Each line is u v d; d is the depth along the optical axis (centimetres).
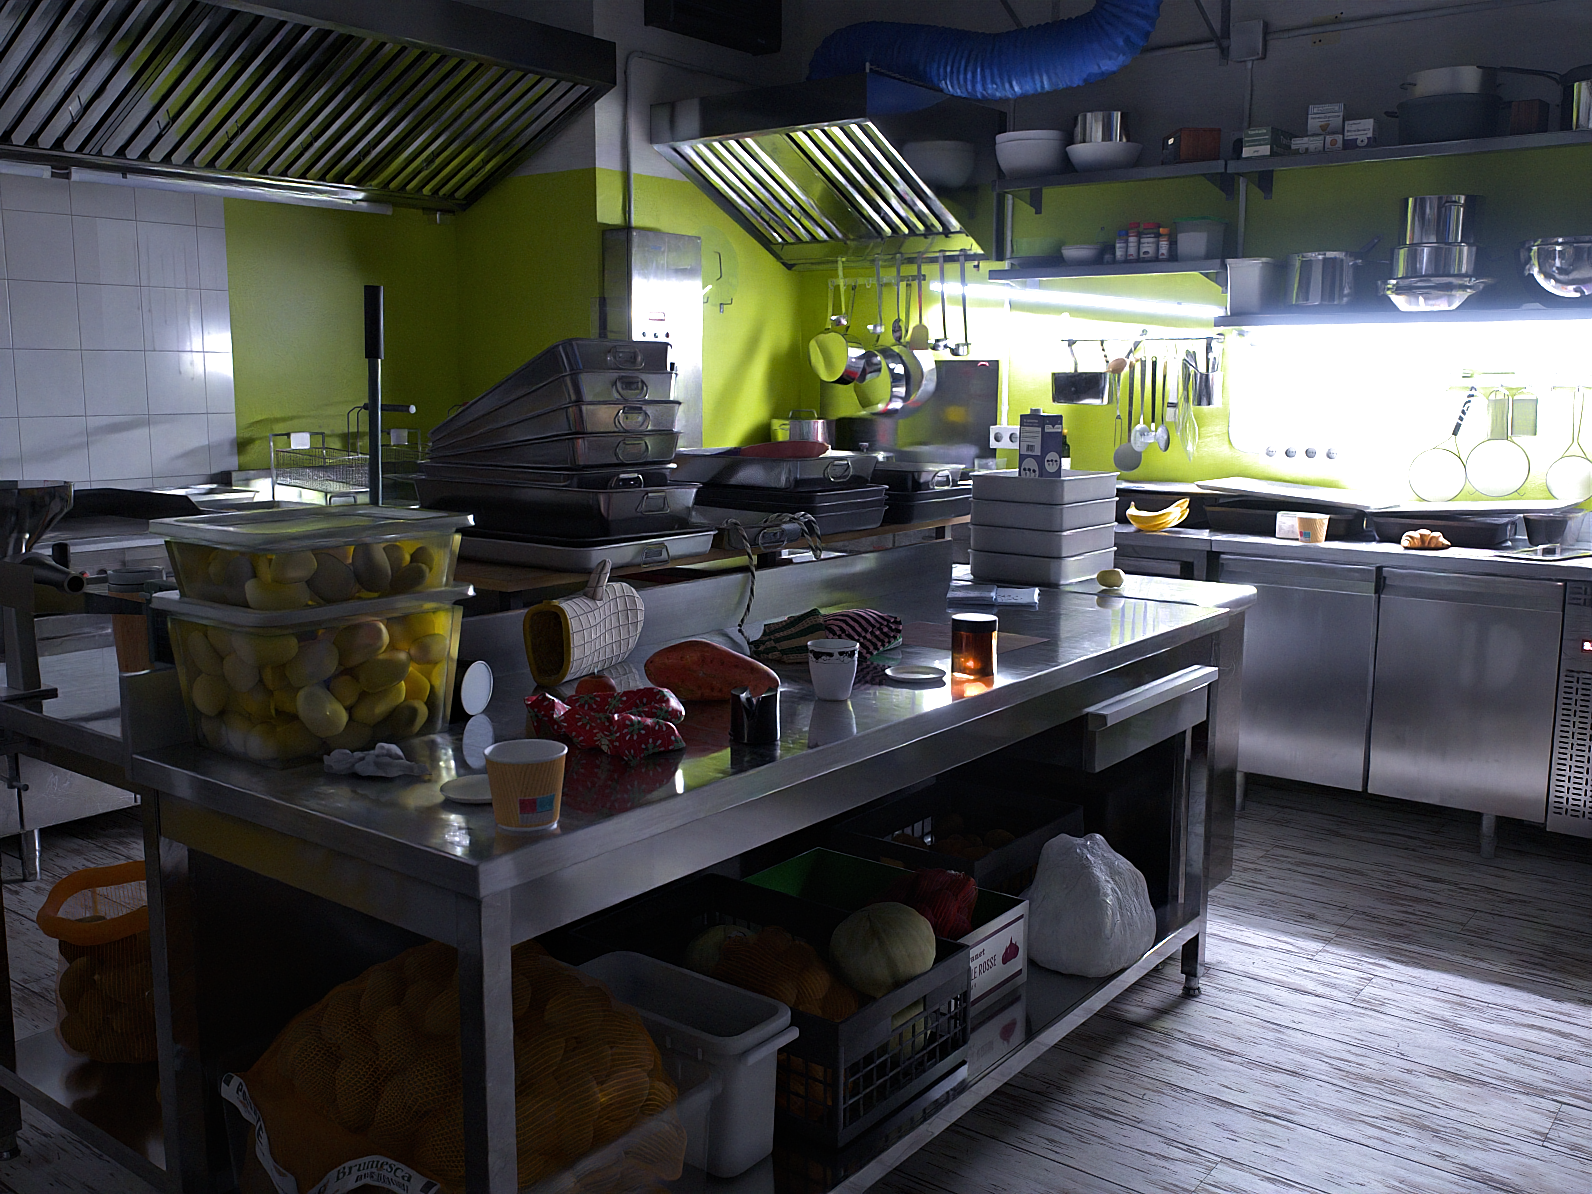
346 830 156.9
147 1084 233.0
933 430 560.4
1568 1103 266.3
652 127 512.6
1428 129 413.4
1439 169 438.8
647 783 171.6
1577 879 384.8
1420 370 448.7
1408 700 401.8
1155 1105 265.0
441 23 423.4
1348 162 426.3
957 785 340.6
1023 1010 261.1
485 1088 149.1
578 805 162.8
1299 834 421.7
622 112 502.5
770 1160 211.1
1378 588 406.8
